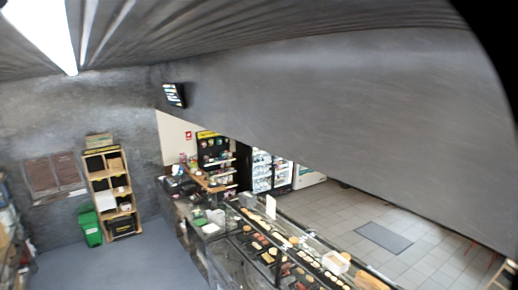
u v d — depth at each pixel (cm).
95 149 390.5
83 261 417.9
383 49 100.0
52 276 384.8
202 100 269.9
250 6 66.4
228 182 561.4
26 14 26.2
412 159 102.8
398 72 97.7
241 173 564.6
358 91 116.5
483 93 72.5
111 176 418.2
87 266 406.4
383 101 107.2
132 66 404.5
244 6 66.2
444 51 79.8
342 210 533.9
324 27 102.3
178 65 303.8
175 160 505.6
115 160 423.0
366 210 529.2
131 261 415.8
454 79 80.1
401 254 399.0
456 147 86.2
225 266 275.0
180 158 504.5
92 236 441.8
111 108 413.7
